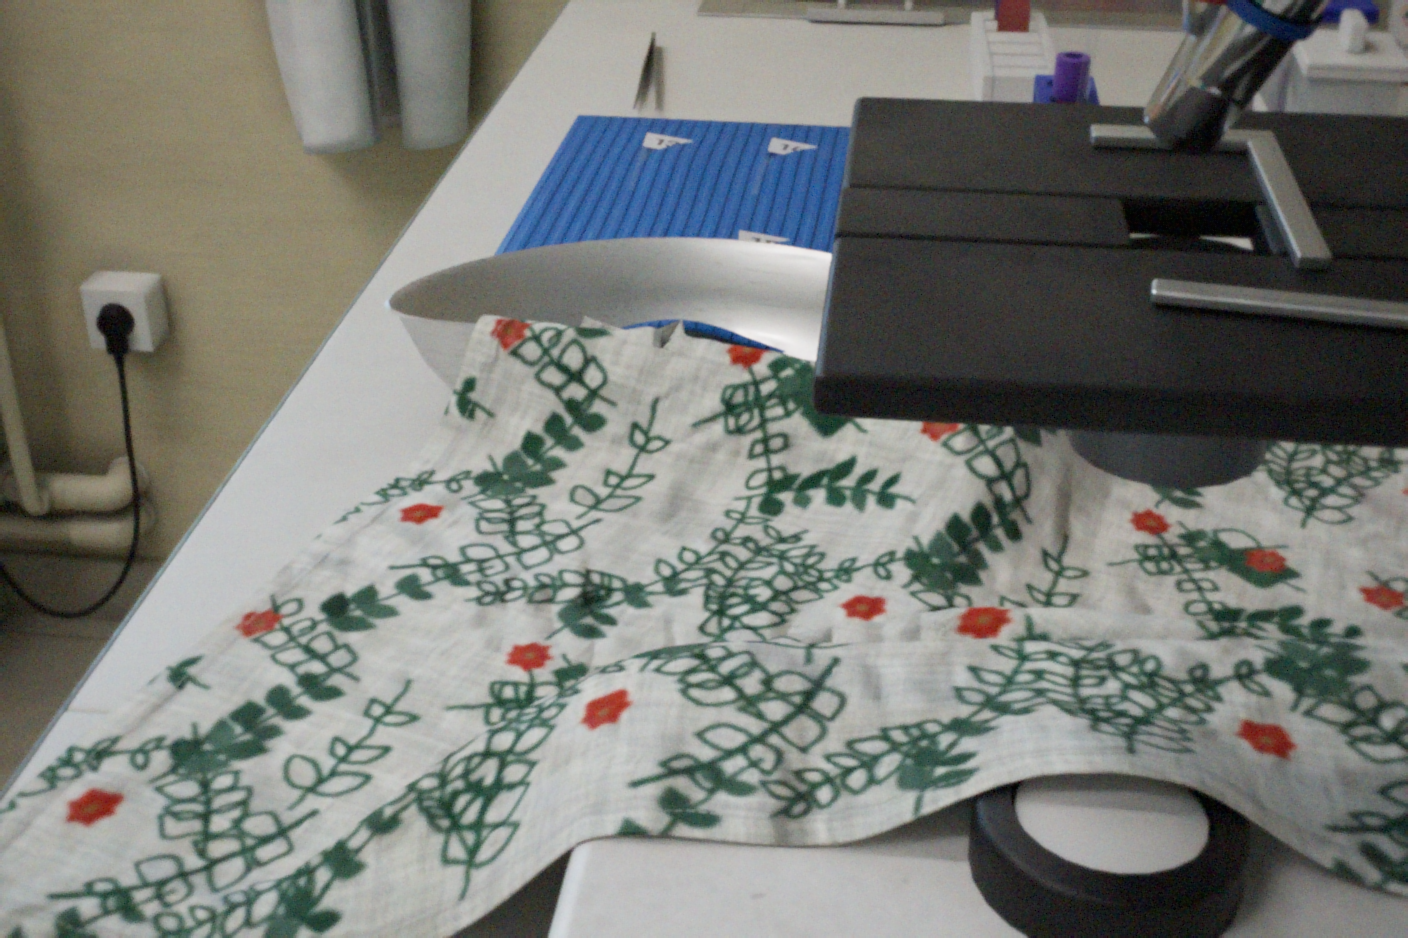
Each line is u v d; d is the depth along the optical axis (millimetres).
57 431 2060
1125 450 330
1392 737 438
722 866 399
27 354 2014
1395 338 282
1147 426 268
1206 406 266
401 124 1826
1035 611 512
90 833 482
